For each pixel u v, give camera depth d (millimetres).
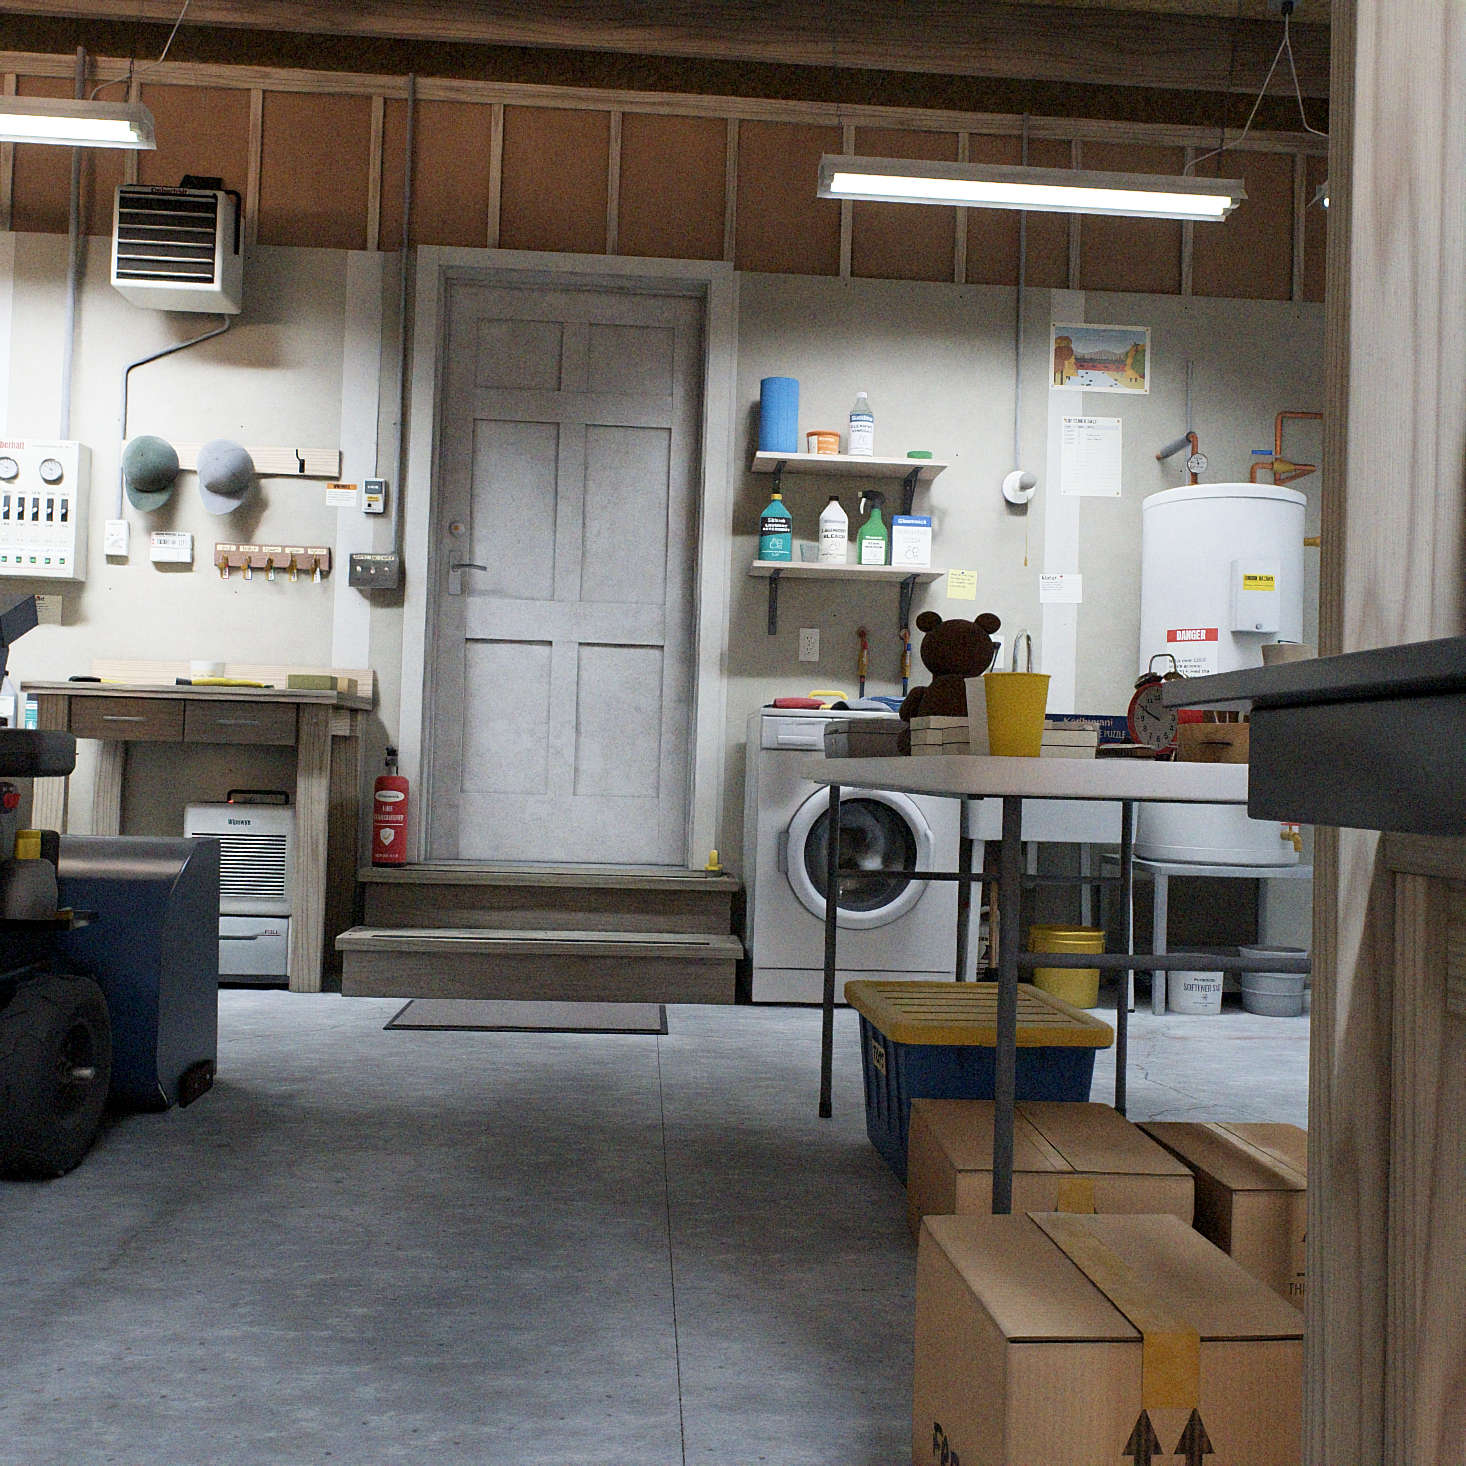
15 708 4634
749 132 4952
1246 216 5064
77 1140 2404
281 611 4789
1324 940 969
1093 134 5015
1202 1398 1177
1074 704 4963
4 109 3837
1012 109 5059
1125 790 1561
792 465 4779
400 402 4807
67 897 2741
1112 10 4730
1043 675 1601
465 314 4971
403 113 4873
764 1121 2886
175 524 4772
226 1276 1941
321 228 4845
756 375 4915
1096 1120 2152
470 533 4968
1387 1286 939
